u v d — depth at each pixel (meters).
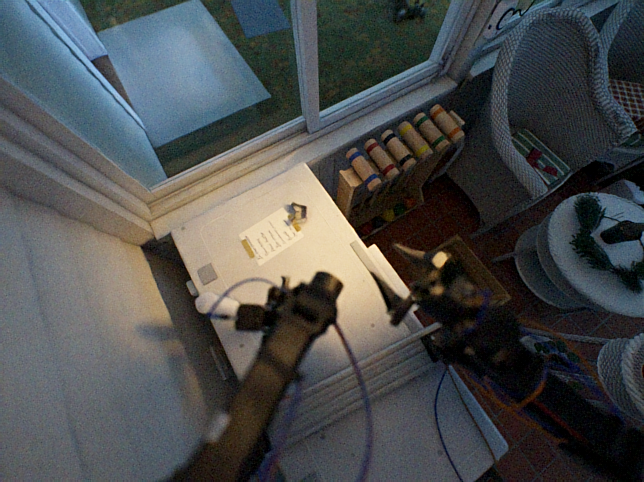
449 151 1.940
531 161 1.370
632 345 0.816
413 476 0.593
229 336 0.690
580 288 1.137
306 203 0.826
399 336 0.694
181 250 0.769
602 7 1.327
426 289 0.419
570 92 1.307
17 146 0.510
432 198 1.805
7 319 0.397
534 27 1.087
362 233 1.603
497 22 0.902
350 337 0.692
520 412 0.455
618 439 0.370
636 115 1.397
